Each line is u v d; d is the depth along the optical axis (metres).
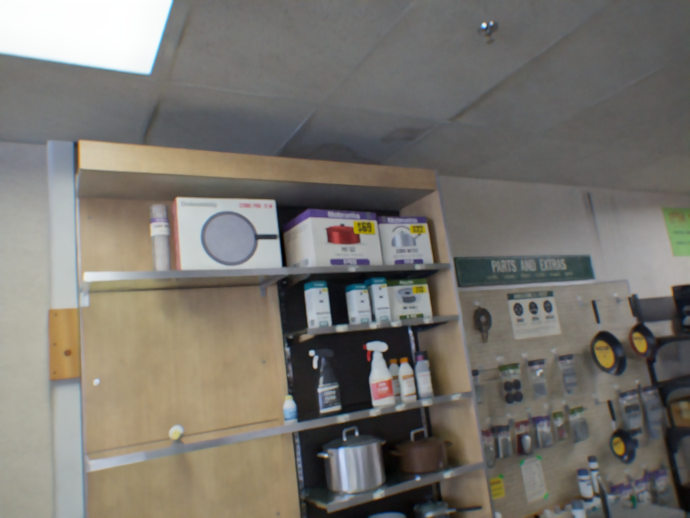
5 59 1.550
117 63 1.657
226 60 1.700
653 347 3.486
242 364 2.180
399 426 2.504
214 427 2.070
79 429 1.896
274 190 2.230
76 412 1.904
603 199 3.829
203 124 2.115
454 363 2.434
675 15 1.777
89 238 2.007
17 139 2.037
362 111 2.168
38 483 1.845
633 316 3.491
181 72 1.734
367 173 2.339
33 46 1.526
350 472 2.050
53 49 1.551
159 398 1.998
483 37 1.759
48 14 1.407
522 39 1.801
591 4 1.656
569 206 3.622
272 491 2.122
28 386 1.895
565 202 3.610
